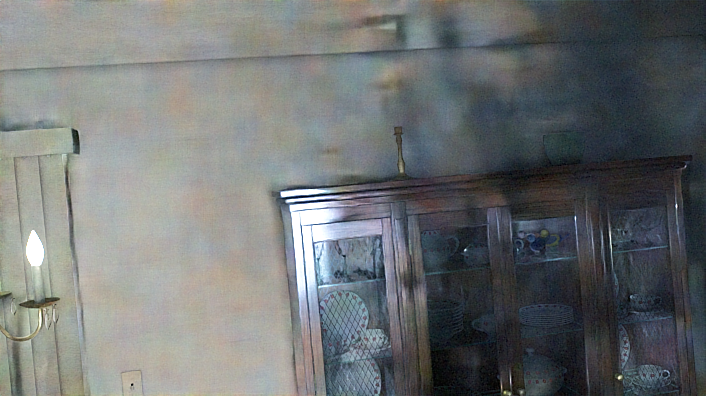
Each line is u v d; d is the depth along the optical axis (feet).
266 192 8.802
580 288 8.293
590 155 9.671
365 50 8.918
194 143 8.628
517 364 8.131
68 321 8.016
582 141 8.722
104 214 8.424
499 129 9.408
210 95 8.664
